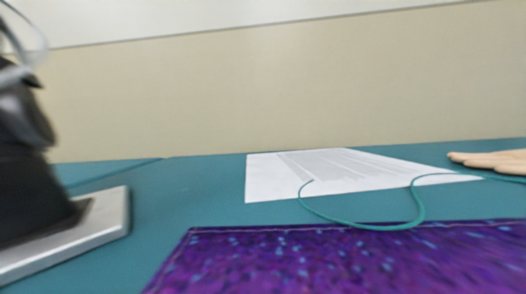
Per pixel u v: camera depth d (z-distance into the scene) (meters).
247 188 0.206
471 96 0.475
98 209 0.152
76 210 0.147
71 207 0.141
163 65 0.488
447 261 0.085
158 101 0.526
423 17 0.418
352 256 0.092
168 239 0.118
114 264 0.098
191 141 0.568
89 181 0.308
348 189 0.183
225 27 0.448
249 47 0.461
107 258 0.104
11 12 0.461
